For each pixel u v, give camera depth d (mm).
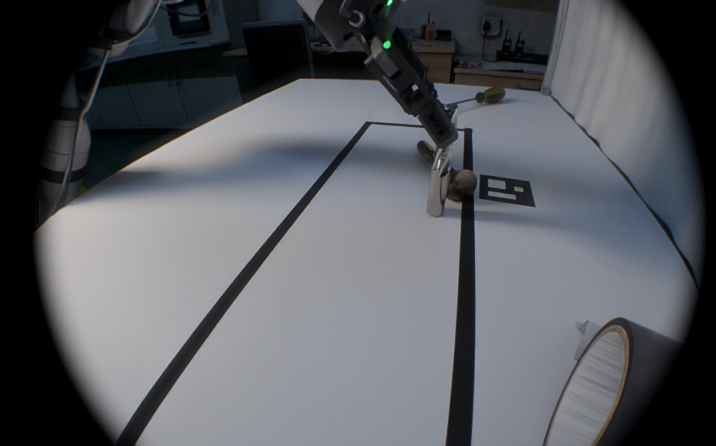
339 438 159
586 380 156
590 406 151
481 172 414
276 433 161
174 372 189
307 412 171
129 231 320
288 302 239
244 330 218
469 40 2067
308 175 417
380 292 246
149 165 467
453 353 201
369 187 386
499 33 1989
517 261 271
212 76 2225
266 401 176
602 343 146
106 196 389
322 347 207
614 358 146
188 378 186
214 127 607
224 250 292
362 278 259
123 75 2381
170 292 247
